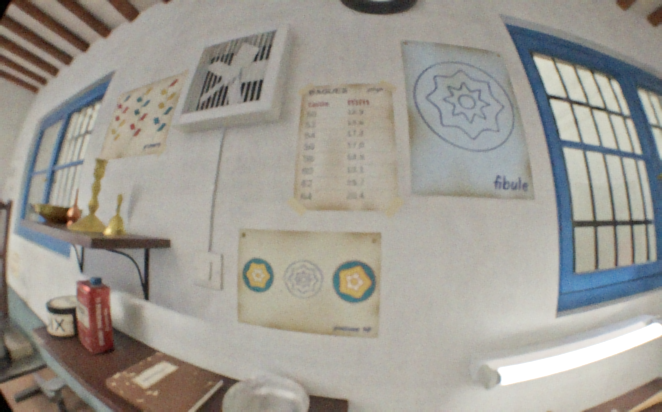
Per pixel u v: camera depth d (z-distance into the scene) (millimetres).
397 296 371
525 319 328
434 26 454
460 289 358
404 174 404
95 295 326
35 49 593
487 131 395
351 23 481
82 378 214
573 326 304
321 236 403
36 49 598
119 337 393
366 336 362
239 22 539
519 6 441
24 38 456
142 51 608
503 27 433
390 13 470
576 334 297
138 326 422
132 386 241
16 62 587
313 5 512
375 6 449
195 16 590
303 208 414
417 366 343
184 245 437
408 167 405
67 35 606
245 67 436
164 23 622
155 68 565
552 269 335
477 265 361
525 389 298
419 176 397
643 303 269
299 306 387
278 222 418
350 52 464
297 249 404
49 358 460
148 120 519
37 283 527
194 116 430
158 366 322
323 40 480
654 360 225
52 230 271
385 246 388
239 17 545
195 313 409
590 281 336
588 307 321
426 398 328
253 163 444
